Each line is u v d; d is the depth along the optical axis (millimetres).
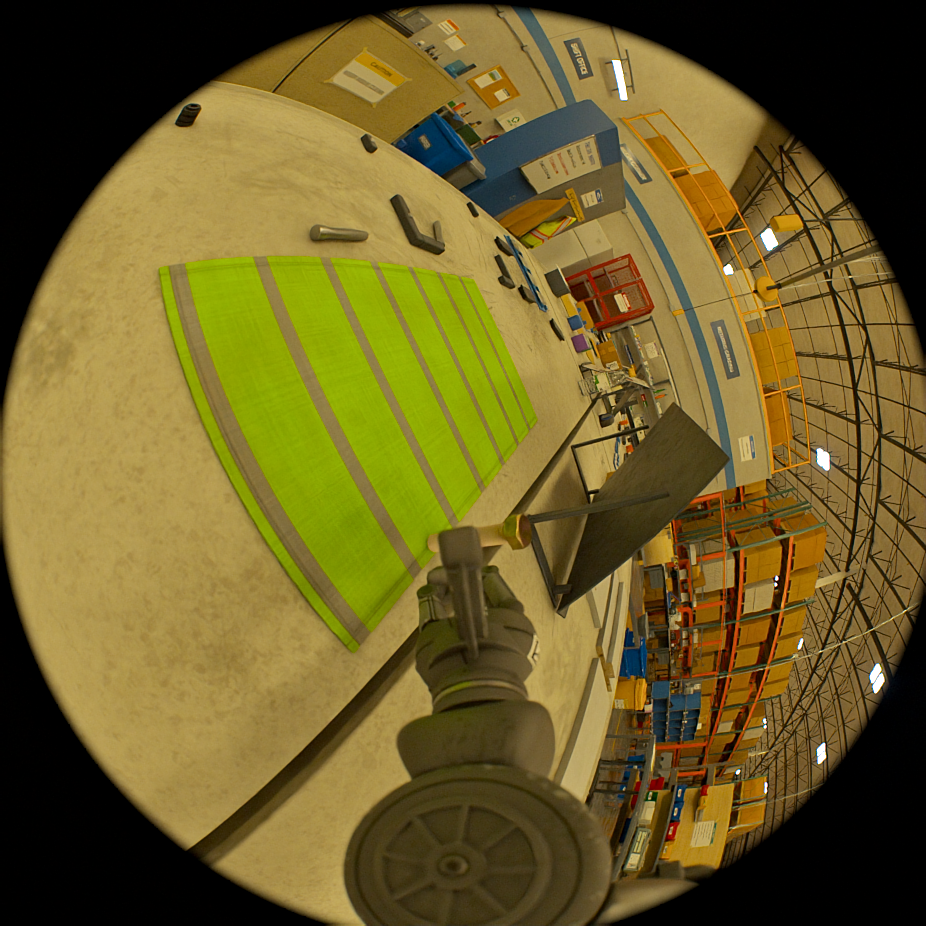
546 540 492
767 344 3930
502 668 104
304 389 196
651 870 714
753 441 4398
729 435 4636
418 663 121
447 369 356
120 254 75
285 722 126
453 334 389
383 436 251
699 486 295
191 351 128
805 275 1101
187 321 125
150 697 70
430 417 309
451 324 391
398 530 242
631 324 4838
